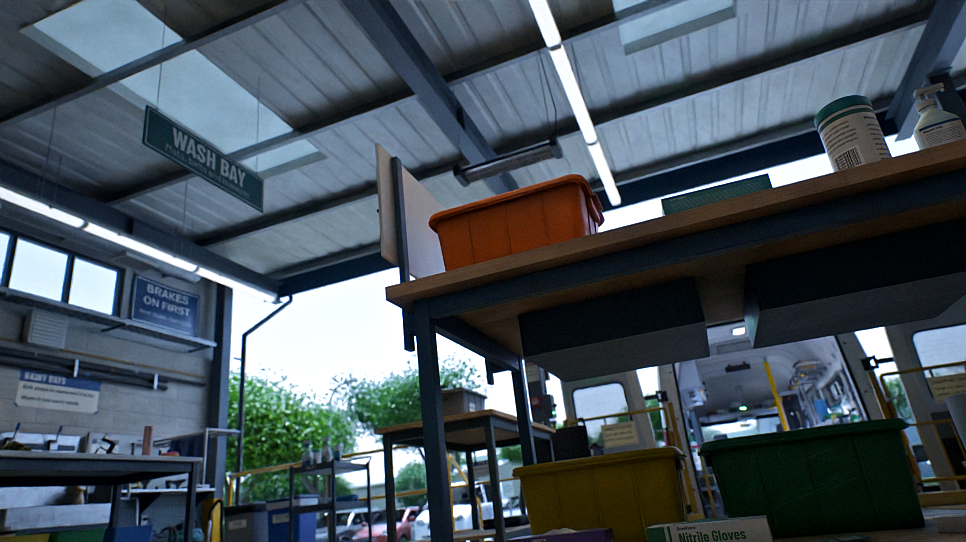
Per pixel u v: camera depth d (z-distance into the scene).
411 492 6.589
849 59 6.170
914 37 5.967
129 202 7.134
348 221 8.182
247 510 6.395
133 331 6.914
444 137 6.590
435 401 1.418
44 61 5.059
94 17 4.833
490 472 3.031
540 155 4.939
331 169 6.968
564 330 1.669
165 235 7.626
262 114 6.109
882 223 1.386
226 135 6.362
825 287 1.464
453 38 5.249
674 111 6.626
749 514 1.436
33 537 3.310
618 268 1.355
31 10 4.571
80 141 6.048
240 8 4.750
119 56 5.224
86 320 6.440
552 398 6.230
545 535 1.360
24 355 5.797
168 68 5.405
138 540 3.861
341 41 5.170
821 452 1.420
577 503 1.573
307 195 7.409
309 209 7.660
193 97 5.780
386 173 1.730
